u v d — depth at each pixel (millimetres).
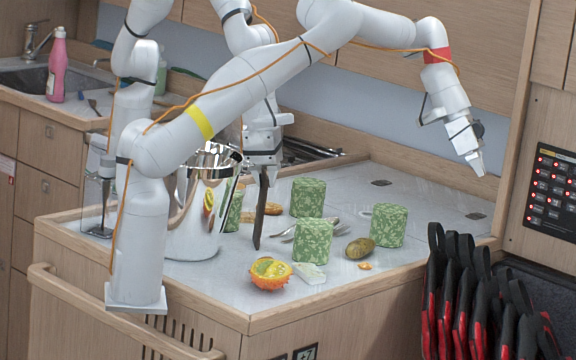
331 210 2927
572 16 2614
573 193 2687
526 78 2703
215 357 2219
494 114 3244
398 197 3099
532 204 2766
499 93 3020
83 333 2511
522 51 2960
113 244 2188
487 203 3147
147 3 2697
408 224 2897
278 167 2573
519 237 2804
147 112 2906
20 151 3596
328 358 2415
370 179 3224
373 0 3231
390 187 3176
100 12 4211
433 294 2449
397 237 2716
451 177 3240
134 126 2150
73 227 2587
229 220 2674
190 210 2425
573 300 2663
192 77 3829
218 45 3865
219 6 2522
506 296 2421
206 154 2588
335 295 2369
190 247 2464
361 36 2386
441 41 2484
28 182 3591
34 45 4079
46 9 4167
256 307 2299
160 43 4035
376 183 3190
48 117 3461
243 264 2508
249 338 2199
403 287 2554
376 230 2717
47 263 2545
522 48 2958
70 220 2613
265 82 2183
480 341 2338
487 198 3175
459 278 2539
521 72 2709
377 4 3224
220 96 2153
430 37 2471
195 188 2404
